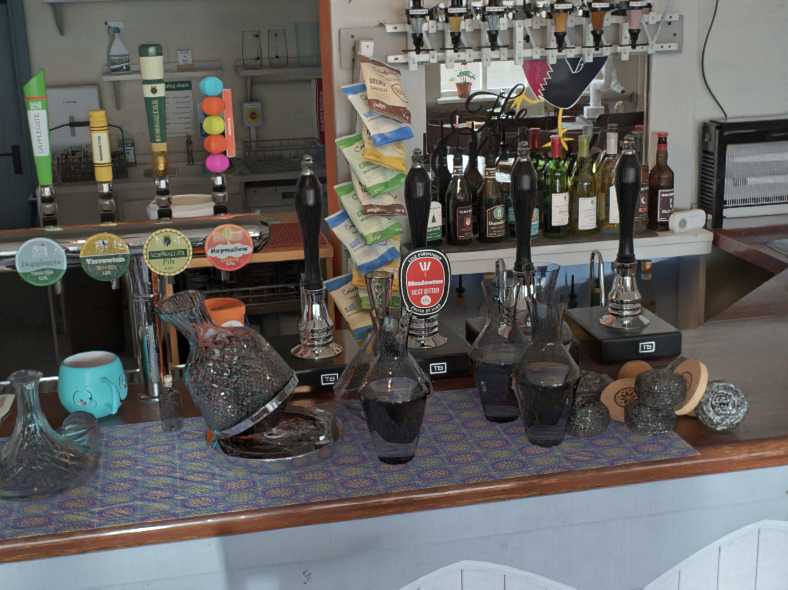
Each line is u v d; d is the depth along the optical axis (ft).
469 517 5.904
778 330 8.037
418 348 7.295
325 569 5.898
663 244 11.023
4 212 20.220
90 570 5.534
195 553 5.629
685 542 6.333
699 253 11.148
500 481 5.827
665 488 6.113
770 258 10.150
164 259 6.599
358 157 10.072
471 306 11.393
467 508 5.888
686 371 6.380
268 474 5.928
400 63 10.446
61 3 19.020
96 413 6.680
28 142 19.466
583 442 6.209
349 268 10.643
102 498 5.708
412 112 10.663
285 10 19.826
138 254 6.747
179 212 11.082
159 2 19.347
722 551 6.474
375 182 10.007
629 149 7.377
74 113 19.127
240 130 20.214
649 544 6.285
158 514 5.516
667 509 6.152
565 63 10.934
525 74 10.879
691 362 6.373
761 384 7.002
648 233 11.045
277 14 19.815
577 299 11.622
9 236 6.600
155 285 6.850
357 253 10.188
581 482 5.916
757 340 7.835
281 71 19.188
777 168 11.242
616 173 7.422
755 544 6.511
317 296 7.153
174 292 11.781
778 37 11.366
